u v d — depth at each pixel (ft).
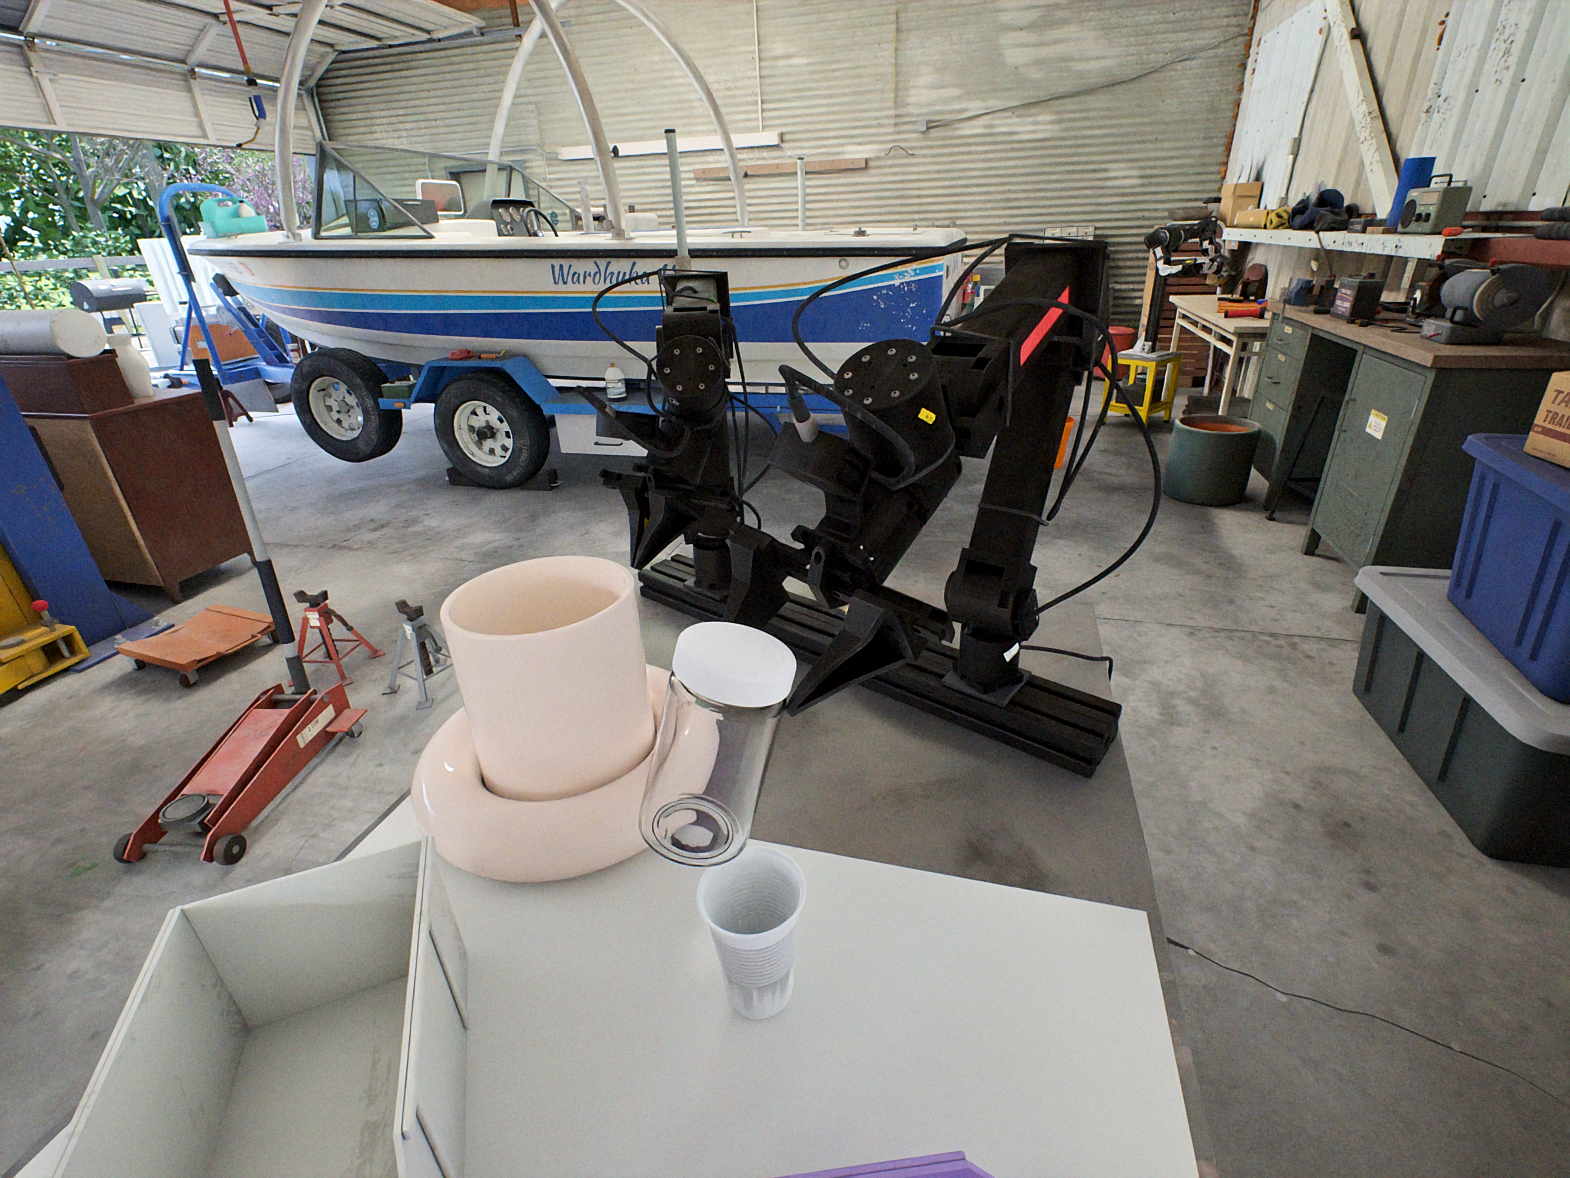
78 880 5.531
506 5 23.622
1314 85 14.872
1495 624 5.460
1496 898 4.924
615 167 24.834
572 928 1.811
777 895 1.630
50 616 8.356
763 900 1.651
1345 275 12.868
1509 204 8.762
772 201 23.957
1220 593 8.983
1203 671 7.478
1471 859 5.223
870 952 1.720
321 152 12.800
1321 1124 3.752
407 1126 1.063
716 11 22.122
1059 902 1.826
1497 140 9.152
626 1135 1.390
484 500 13.245
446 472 14.942
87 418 8.645
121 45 20.440
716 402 2.311
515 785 1.998
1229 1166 3.603
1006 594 2.244
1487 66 9.388
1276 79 17.040
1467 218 9.551
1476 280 7.375
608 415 2.031
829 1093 1.444
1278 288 15.923
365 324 13.847
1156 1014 1.562
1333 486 9.194
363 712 6.992
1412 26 11.319
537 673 1.842
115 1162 1.128
